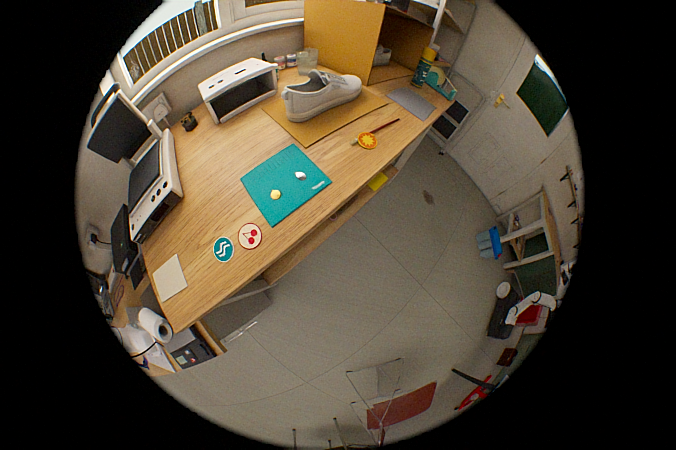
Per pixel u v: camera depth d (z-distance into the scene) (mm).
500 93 625
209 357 195
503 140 867
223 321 371
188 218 240
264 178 283
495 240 942
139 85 172
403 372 654
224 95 402
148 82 206
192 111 380
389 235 1166
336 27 325
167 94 268
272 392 520
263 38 373
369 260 1084
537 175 595
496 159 1045
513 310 525
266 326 829
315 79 340
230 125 343
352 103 390
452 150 1513
